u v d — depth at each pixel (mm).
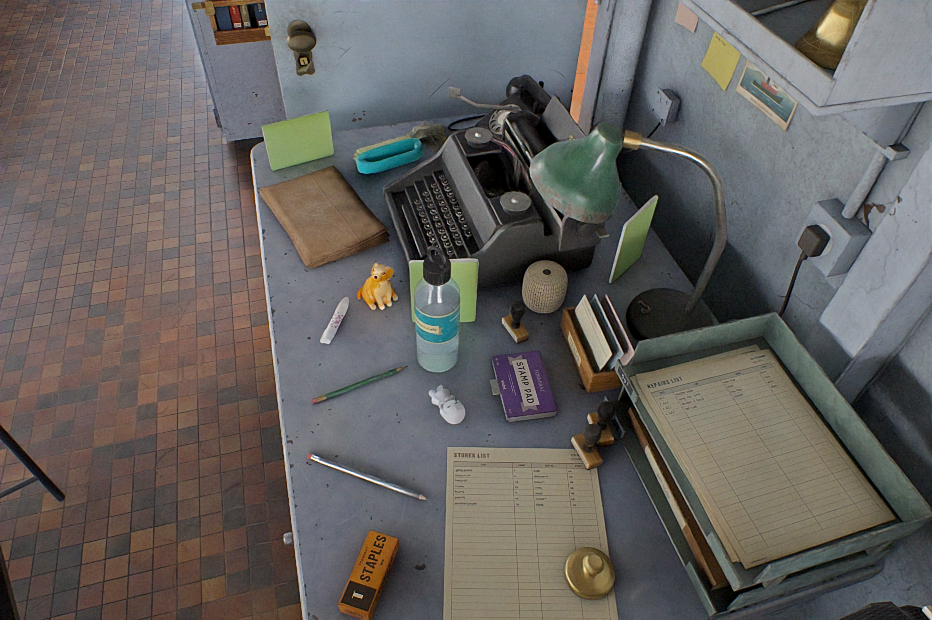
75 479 1708
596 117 1735
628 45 1394
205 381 1929
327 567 840
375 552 830
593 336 1037
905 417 949
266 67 2476
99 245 2307
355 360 1066
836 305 933
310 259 1190
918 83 687
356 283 1183
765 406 907
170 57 3227
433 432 979
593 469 944
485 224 1111
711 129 1268
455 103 1689
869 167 903
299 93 1553
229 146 2730
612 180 913
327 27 1459
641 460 953
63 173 2579
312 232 1244
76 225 2375
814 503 811
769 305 1199
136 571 1554
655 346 934
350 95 1593
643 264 1238
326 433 973
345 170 1408
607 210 926
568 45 1657
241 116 2590
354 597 792
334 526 877
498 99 1716
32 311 2092
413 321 1123
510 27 1579
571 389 1039
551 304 1120
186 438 1800
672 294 1150
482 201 1126
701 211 1352
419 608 810
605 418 939
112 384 1912
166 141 2743
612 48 1583
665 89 1368
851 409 850
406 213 1245
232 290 2179
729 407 905
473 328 1119
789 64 700
